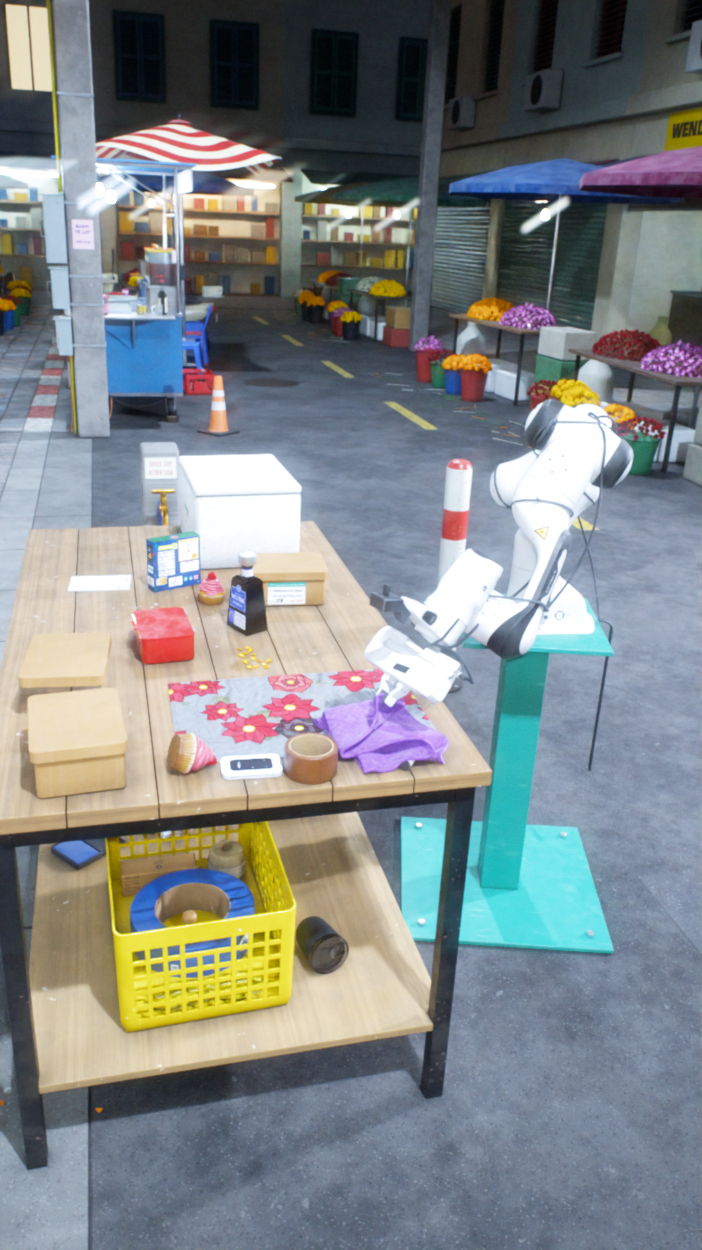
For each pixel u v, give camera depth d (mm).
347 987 1955
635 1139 1879
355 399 9761
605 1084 1999
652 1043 2107
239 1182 1760
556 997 2222
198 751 1583
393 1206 1729
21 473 6447
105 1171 1769
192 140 9524
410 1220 1706
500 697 2386
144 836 2208
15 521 5447
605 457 1815
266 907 2108
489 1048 2075
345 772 1627
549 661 3973
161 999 1856
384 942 2083
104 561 2563
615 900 2557
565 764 3205
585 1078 2011
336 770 1616
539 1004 2200
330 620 2248
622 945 2395
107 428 7553
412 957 2043
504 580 4874
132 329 7916
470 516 5940
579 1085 1994
